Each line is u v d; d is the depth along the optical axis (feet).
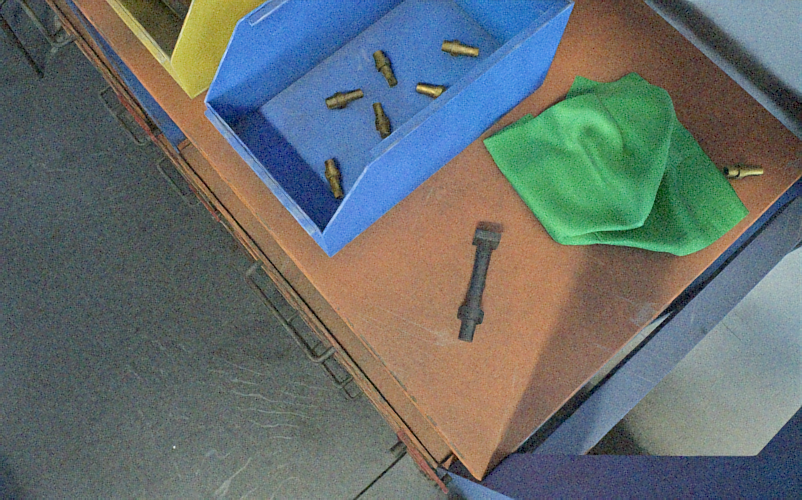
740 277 2.517
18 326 7.376
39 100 8.236
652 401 6.073
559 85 2.545
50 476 6.895
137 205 7.810
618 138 2.359
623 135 2.372
